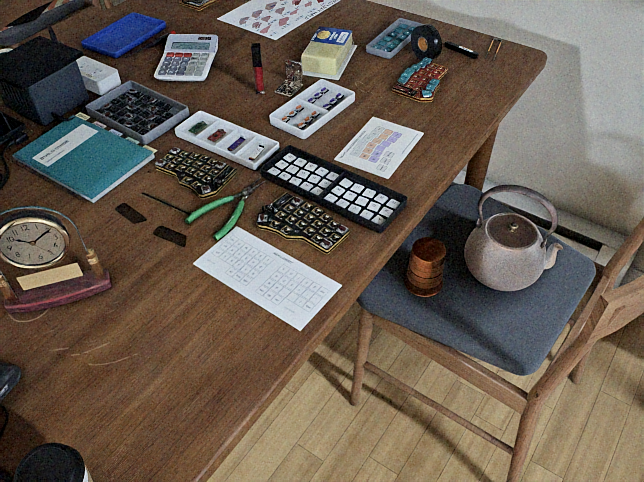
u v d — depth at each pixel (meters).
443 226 1.312
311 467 1.397
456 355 1.123
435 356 1.161
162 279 0.834
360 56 1.258
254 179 0.982
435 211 1.346
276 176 0.958
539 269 1.122
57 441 0.667
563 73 1.462
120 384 0.718
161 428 0.677
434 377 1.561
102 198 0.955
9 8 1.577
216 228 0.903
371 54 1.264
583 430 1.448
